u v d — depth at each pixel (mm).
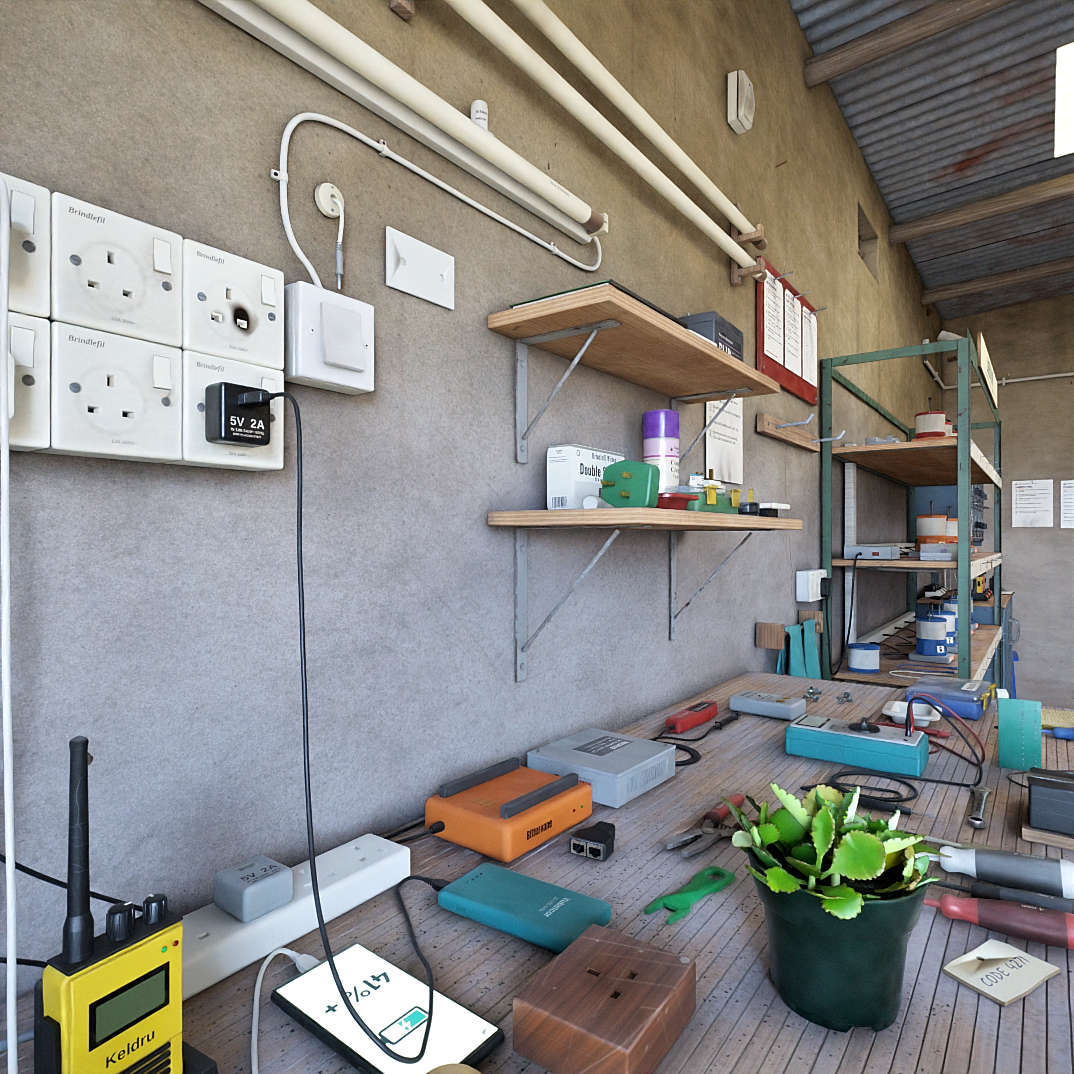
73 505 503
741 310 1609
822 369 2154
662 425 1125
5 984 470
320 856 618
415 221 775
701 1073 405
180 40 565
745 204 1630
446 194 815
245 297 566
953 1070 407
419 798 781
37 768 486
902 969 446
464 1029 427
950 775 914
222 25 594
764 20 1739
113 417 486
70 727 502
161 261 511
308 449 663
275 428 588
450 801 719
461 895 576
